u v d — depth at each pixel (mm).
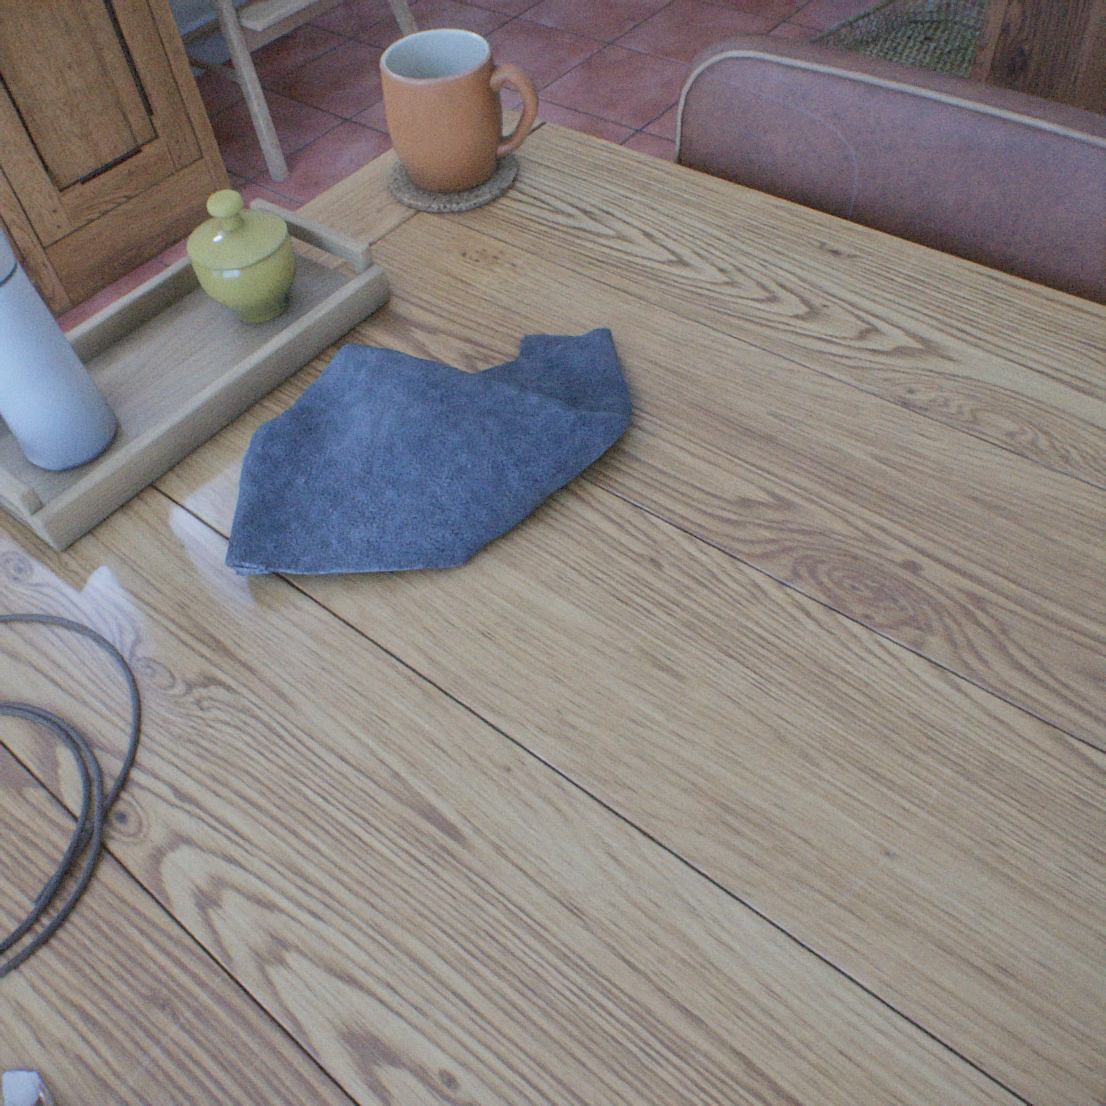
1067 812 419
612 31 2596
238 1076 380
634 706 468
